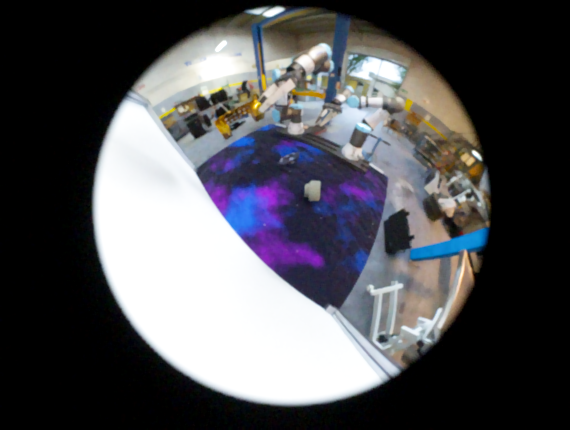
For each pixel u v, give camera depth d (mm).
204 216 221
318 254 347
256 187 485
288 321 106
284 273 317
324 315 200
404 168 1912
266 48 2512
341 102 385
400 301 667
